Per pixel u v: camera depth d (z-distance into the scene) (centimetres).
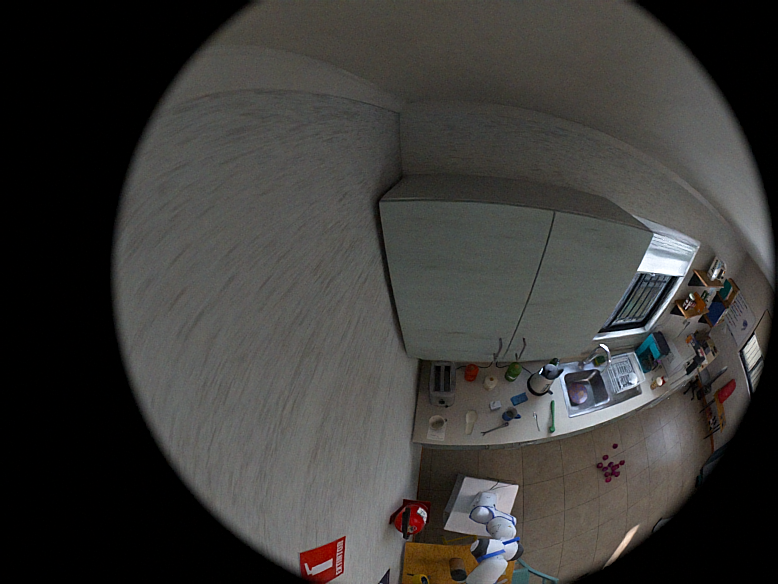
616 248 45.3
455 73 23.8
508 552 19.6
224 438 6.1
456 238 48.1
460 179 60.9
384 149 47.9
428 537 72.2
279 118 13.1
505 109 50.5
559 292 56.5
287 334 19.5
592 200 55.7
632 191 60.6
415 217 45.4
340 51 11.1
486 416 109.0
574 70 13.1
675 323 118.5
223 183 9.1
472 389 124.9
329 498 16.9
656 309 113.6
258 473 7.6
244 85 6.0
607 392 107.6
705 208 48.1
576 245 46.4
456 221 45.5
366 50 12.6
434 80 28.1
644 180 55.7
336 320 31.9
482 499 72.5
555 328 67.2
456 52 15.3
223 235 10.3
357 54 13.1
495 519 43.0
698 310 80.0
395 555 27.7
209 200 8.0
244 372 11.8
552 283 54.5
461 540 68.9
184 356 5.2
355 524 19.1
